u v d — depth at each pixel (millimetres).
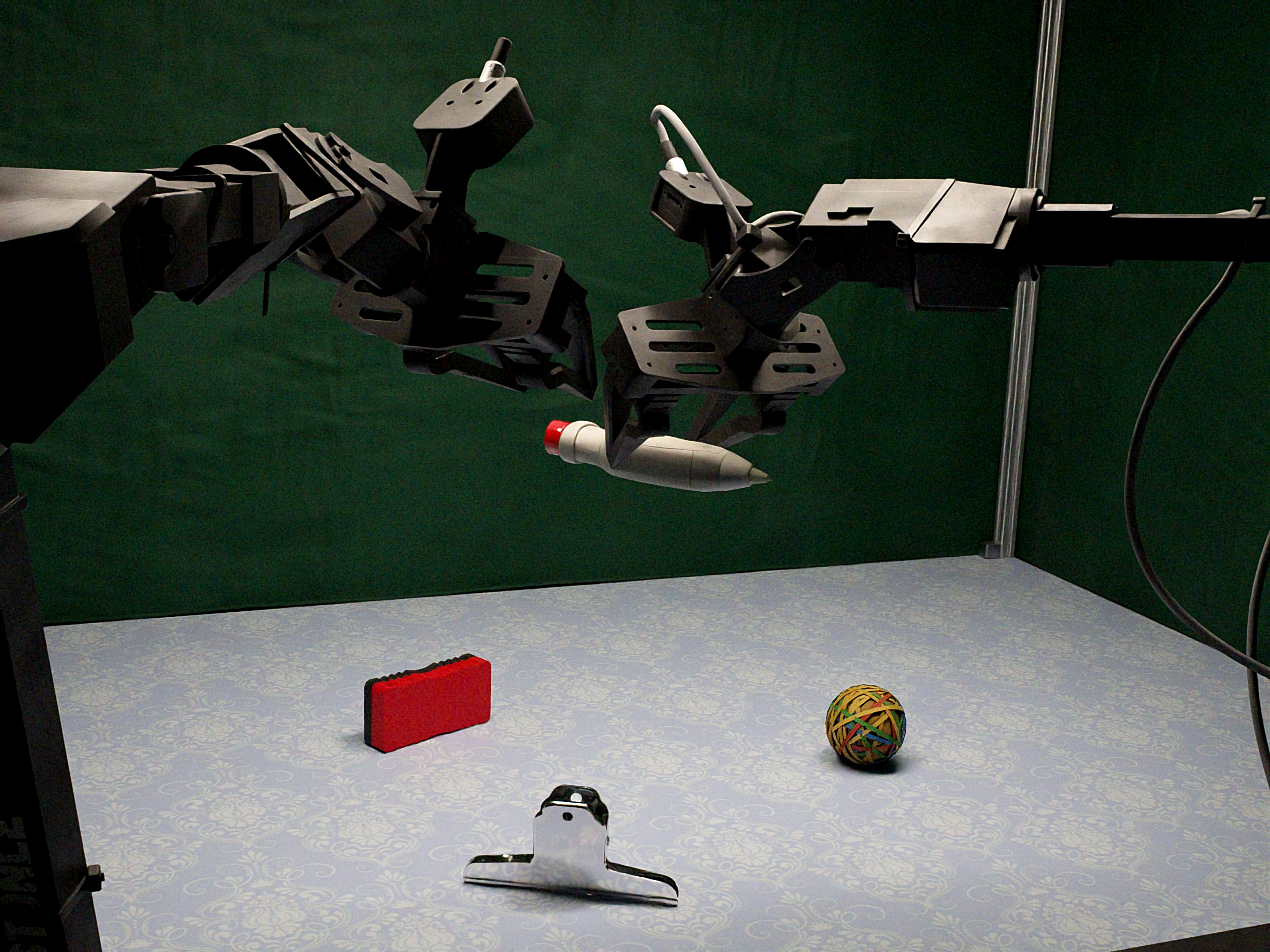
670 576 1817
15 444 1539
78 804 1191
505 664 1518
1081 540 1838
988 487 1945
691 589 1776
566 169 1676
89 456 1564
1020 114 1849
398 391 1655
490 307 809
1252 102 1564
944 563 1917
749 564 1855
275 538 1650
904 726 1298
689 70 1694
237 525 1635
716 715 1410
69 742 1303
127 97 1504
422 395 1667
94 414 1557
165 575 1614
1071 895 1107
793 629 1652
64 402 430
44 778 471
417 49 1588
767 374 928
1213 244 763
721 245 931
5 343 423
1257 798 1279
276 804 1202
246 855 1121
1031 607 1757
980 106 1828
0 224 410
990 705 1458
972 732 1393
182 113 1526
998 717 1430
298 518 1653
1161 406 1707
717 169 1730
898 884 1113
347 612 1655
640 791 1248
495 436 1710
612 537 1785
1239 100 1581
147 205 454
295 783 1240
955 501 1932
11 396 428
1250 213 764
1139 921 1074
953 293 801
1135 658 1602
